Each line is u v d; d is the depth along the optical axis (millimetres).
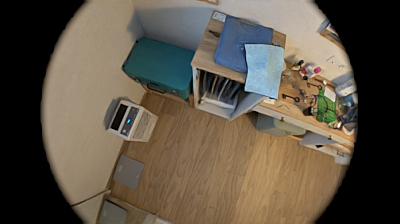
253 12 716
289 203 1433
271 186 1476
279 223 1382
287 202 1436
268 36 694
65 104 691
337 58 726
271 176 1500
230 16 728
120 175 1442
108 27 804
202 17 869
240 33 704
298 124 970
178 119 1618
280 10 643
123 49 1026
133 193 1427
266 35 699
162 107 1645
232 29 698
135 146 1539
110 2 728
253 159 1539
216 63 686
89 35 694
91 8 621
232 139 1582
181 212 1400
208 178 1485
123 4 837
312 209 1411
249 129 1612
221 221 1387
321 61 827
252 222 1387
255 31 723
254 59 665
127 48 1067
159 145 1549
